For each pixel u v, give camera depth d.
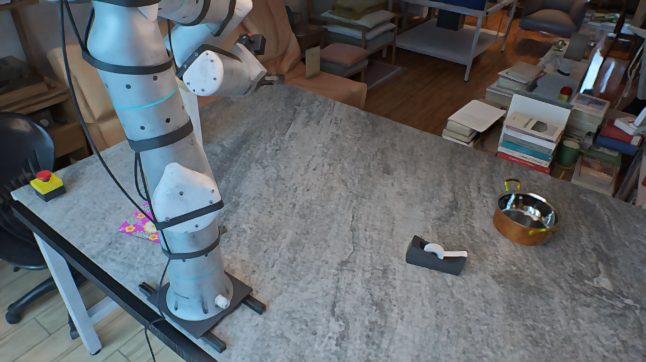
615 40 5.022
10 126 1.911
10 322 1.985
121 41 0.590
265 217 1.361
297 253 1.240
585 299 1.143
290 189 1.485
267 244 1.264
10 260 1.737
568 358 0.996
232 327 1.031
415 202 1.456
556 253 1.282
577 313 1.104
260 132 1.794
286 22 3.632
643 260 1.271
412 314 1.084
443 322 1.068
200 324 1.003
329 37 4.478
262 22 3.420
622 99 4.303
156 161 0.711
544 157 1.776
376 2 4.464
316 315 1.070
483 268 1.222
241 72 1.005
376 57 5.164
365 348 1.000
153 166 0.718
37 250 1.779
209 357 0.968
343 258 1.232
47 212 1.334
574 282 1.191
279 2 3.568
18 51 2.480
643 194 1.721
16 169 1.947
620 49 5.818
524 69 2.191
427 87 4.500
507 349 1.011
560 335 1.048
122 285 1.121
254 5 3.359
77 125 2.446
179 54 0.956
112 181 1.478
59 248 1.230
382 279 1.174
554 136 1.727
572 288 1.173
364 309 1.090
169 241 0.897
